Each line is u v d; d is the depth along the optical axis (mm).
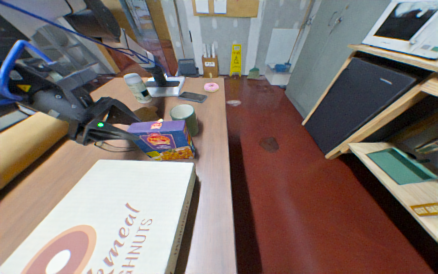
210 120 483
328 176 1093
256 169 1125
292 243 767
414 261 723
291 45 2425
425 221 631
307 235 797
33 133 325
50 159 343
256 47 2428
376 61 849
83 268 157
